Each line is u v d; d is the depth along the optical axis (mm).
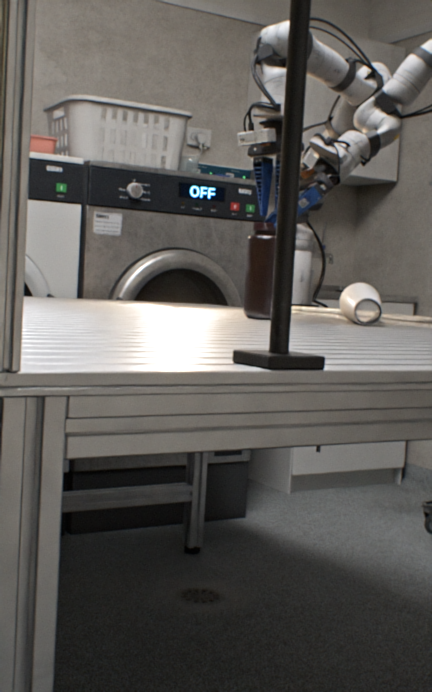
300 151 781
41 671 676
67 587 2528
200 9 3937
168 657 2098
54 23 3623
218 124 4046
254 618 2374
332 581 2711
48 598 673
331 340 1248
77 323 1319
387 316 2049
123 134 3558
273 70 1832
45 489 664
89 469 3037
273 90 1829
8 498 650
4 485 648
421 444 4077
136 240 3047
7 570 655
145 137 3596
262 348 1017
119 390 677
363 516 3514
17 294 630
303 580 2705
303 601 2524
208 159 4036
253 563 2842
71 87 3683
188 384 712
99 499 2725
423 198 4088
